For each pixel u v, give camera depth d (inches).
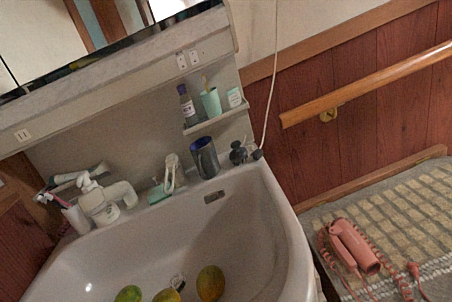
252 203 27.52
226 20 20.98
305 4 26.58
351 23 27.36
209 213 27.95
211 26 21.01
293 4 26.42
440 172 32.65
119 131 28.09
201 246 28.67
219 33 21.52
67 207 27.72
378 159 35.85
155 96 27.10
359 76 30.38
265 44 27.65
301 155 33.76
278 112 30.78
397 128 34.18
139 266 29.08
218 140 30.22
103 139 28.20
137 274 28.93
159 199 27.08
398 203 31.14
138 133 28.49
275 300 13.81
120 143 28.66
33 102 21.44
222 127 29.62
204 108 28.39
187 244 28.83
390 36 28.94
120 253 28.42
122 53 21.79
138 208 27.79
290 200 36.60
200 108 28.33
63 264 26.64
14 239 23.88
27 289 22.98
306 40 27.41
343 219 29.59
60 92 21.42
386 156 35.84
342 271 26.78
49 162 28.39
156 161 30.19
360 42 28.73
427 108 33.56
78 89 21.52
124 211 28.48
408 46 29.72
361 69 30.06
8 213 24.05
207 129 29.20
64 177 27.55
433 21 28.94
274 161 33.53
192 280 26.00
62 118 22.52
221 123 29.18
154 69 21.95
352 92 27.85
